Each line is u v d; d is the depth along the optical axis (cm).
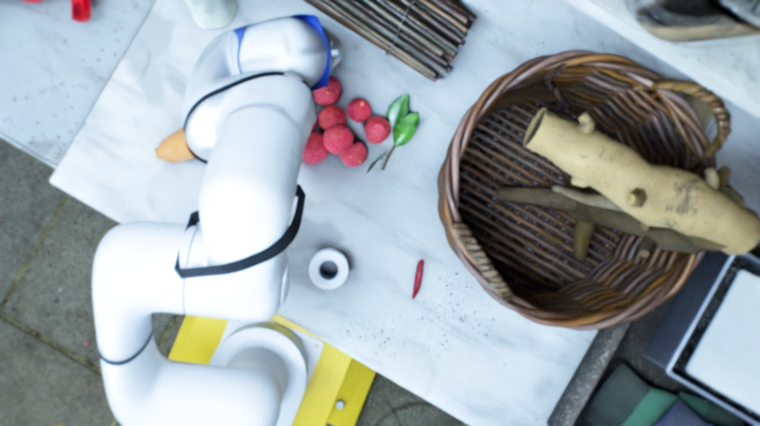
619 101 94.2
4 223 193.9
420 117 103.5
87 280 194.8
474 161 102.9
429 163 103.5
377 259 103.1
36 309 194.2
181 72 102.0
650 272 91.0
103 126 101.5
